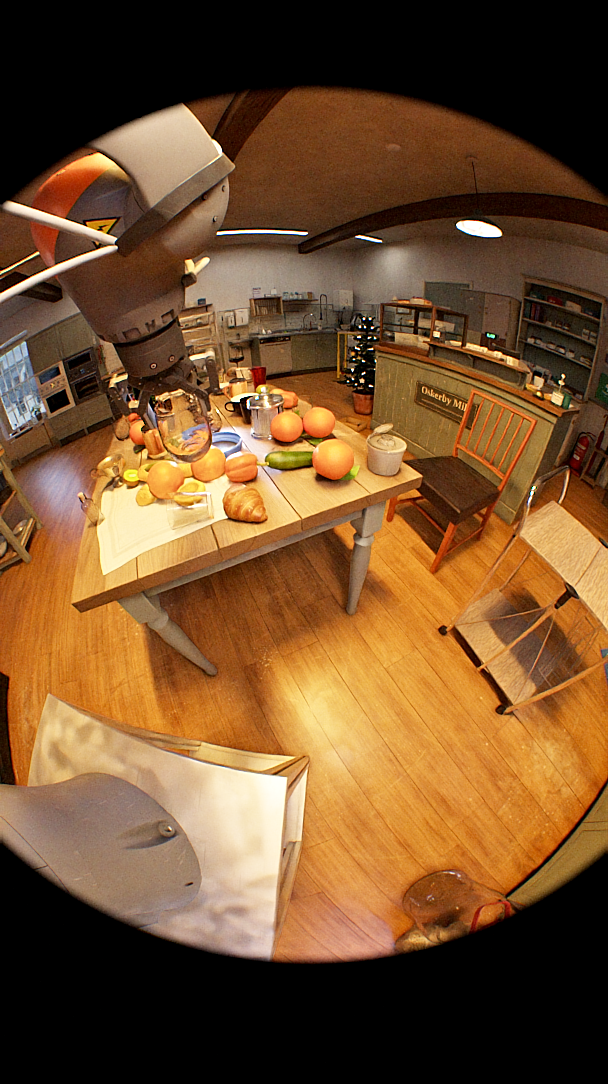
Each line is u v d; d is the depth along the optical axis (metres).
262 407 0.788
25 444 3.155
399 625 1.197
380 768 0.724
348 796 0.646
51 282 1.561
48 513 1.983
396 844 0.453
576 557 0.572
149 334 0.187
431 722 0.840
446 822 0.487
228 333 4.217
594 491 1.984
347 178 1.029
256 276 3.632
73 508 2.007
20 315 1.765
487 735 0.740
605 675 0.727
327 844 0.485
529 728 0.701
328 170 0.898
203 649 1.128
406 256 2.958
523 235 1.191
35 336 2.010
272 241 3.094
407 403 2.179
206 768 0.226
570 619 1.050
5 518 1.997
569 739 0.575
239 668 1.067
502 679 0.834
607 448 1.682
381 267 3.539
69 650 1.026
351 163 0.754
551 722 0.681
